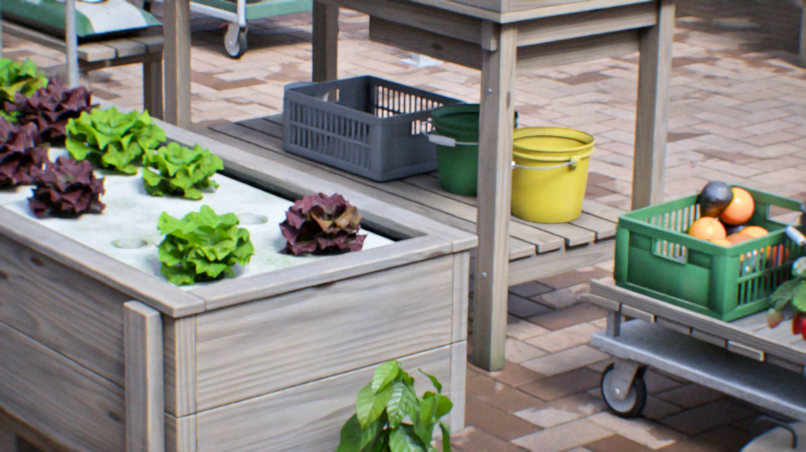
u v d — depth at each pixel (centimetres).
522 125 702.5
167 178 391.4
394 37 495.0
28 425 380.7
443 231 359.8
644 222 441.6
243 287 329.2
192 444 329.8
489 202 469.7
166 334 324.9
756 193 466.9
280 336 336.1
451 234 358.2
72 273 344.8
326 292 340.1
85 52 584.1
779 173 649.4
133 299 330.9
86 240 363.6
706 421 454.1
